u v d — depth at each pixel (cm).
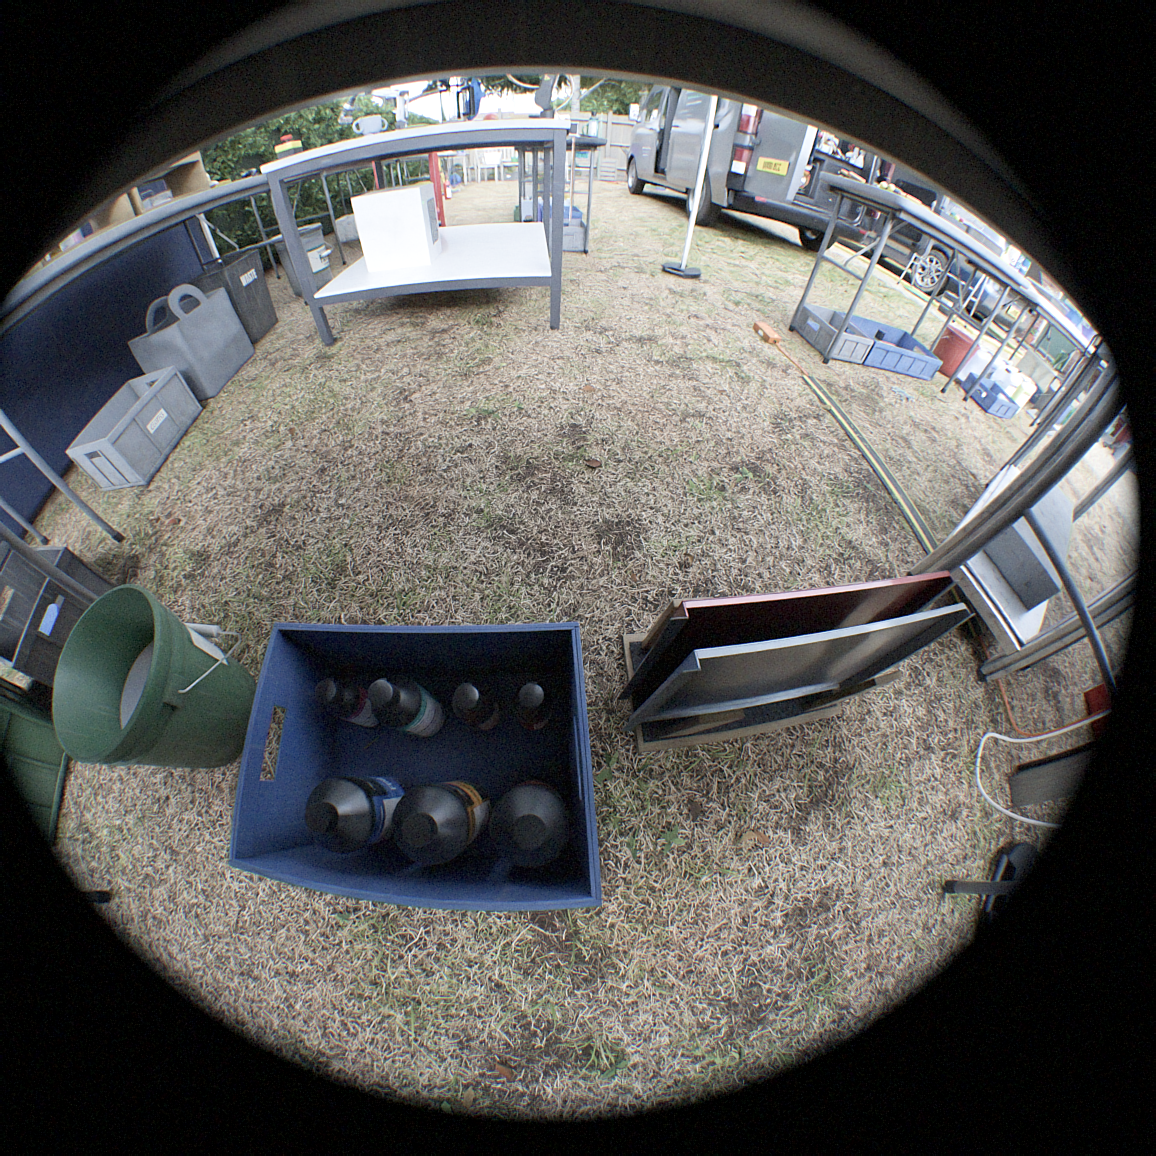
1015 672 52.7
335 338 137.2
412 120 455.4
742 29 6.4
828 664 41.8
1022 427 131.6
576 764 38.7
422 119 508.2
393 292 117.9
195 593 65.7
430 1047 23.7
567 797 47.0
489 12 6.5
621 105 1874.6
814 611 38.8
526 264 123.6
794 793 46.8
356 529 75.9
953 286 276.6
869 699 54.8
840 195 96.4
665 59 8.1
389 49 7.3
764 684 45.0
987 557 56.2
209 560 70.9
